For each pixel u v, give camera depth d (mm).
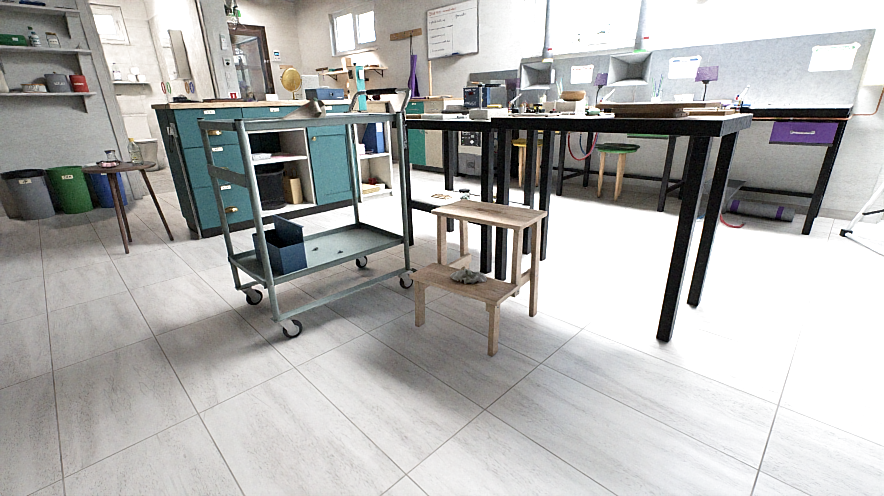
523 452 1044
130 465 1036
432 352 1469
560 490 940
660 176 3636
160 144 6336
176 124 2493
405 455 1044
